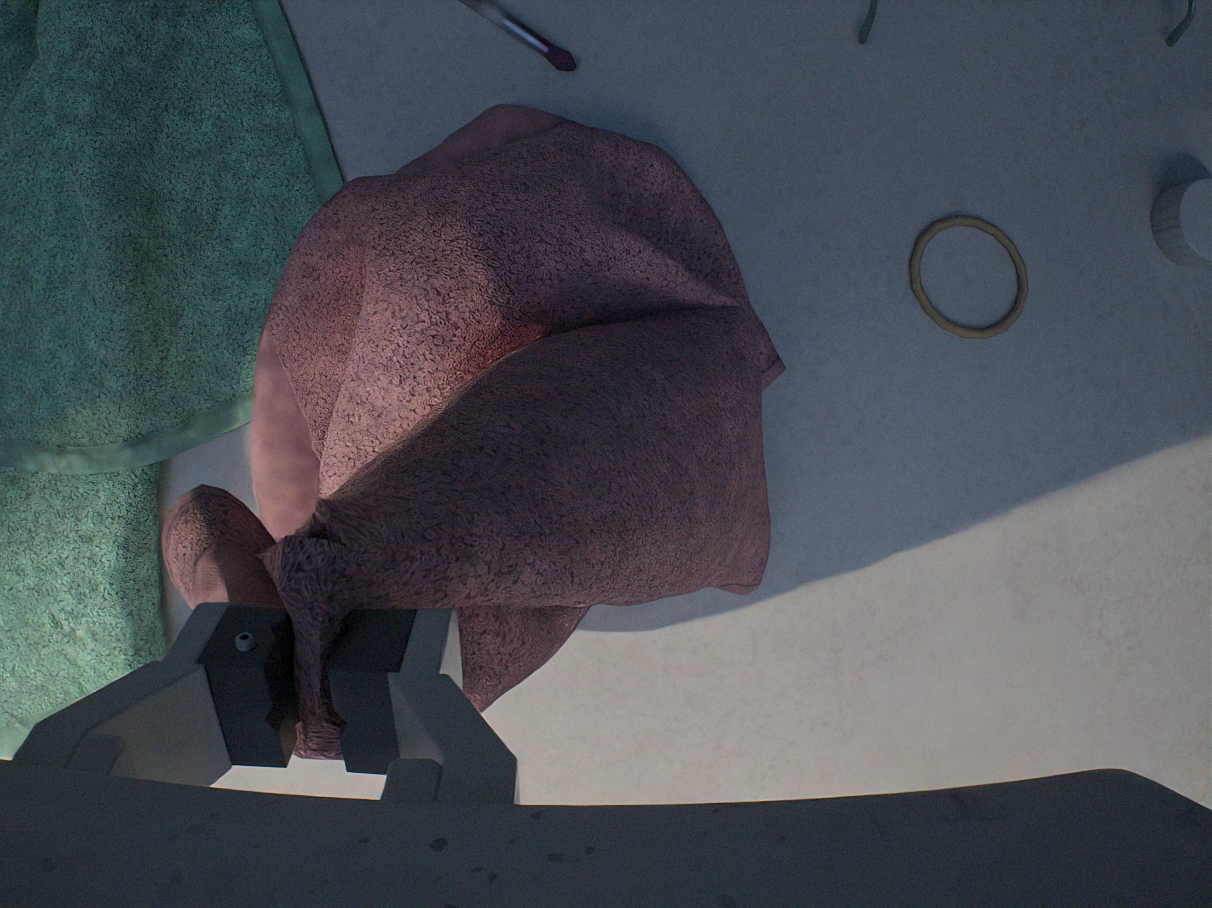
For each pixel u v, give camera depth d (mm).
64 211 354
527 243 276
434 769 96
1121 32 356
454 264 273
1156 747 383
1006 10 358
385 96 372
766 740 388
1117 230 364
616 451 212
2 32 339
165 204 359
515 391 211
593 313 302
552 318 292
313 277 337
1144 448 372
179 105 356
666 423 242
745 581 373
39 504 373
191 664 114
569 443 197
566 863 75
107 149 333
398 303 285
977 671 383
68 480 369
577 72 368
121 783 82
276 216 373
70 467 364
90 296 341
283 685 126
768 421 377
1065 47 358
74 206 353
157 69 347
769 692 387
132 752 105
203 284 374
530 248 276
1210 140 358
